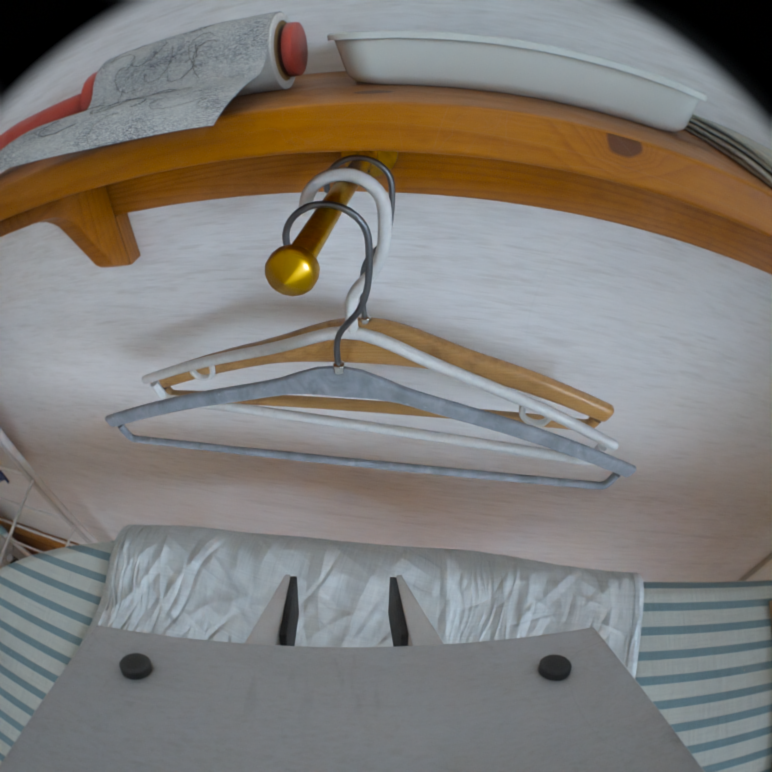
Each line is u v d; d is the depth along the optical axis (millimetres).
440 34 129
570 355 402
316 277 164
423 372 452
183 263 383
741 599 317
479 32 196
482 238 329
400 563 359
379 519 692
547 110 130
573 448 291
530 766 50
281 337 358
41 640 316
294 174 289
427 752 55
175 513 811
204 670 70
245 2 187
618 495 556
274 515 739
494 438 511
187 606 343
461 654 78
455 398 473
